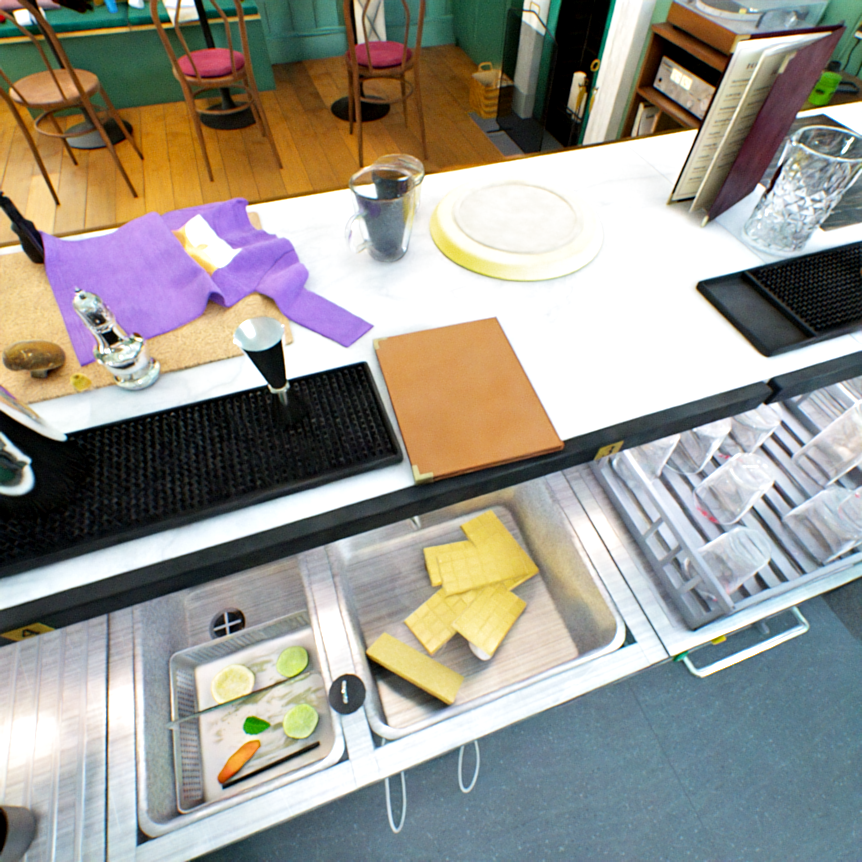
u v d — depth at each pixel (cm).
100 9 301.2
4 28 280.9
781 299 67.6
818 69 67.8
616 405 57.0
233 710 74.6
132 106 328.0
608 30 245.1
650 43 214.1
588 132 271.2
